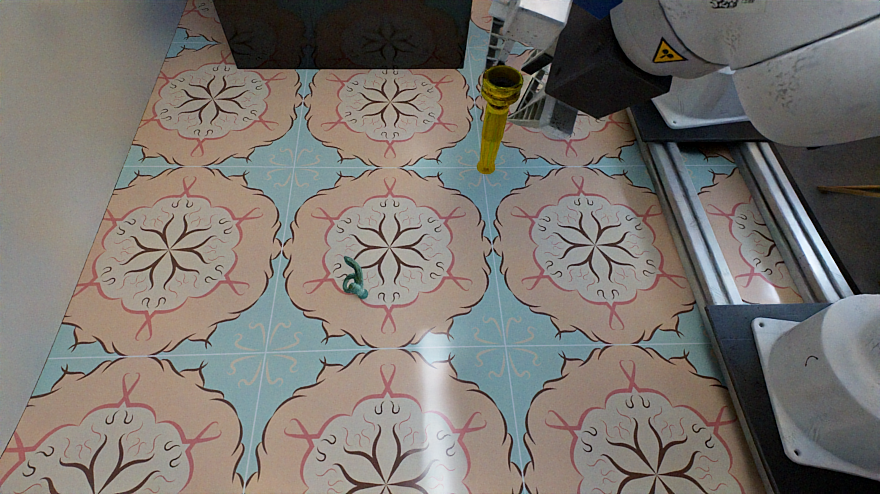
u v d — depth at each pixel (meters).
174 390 0.461
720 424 0.464
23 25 0.454
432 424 0.453
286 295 0.518
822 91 0.184
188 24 0.758
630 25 0.241
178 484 0.419
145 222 0.560
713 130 0.626
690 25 0.219
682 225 0.555
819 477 0.409
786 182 0.591
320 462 0.432
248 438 0.441
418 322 0.506
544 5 0.226
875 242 1.545
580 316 0.518
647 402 0.472
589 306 0.525
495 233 0.572
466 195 0.601
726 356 0.462
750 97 0.210
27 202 0.450
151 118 0.648
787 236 0.558
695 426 0.462
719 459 0.447
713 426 0.463
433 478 0.429
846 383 0.375
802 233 0.557
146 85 0.659
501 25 0.425
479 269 0.544
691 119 0.628
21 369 0.442
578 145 0.654
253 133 0.641
